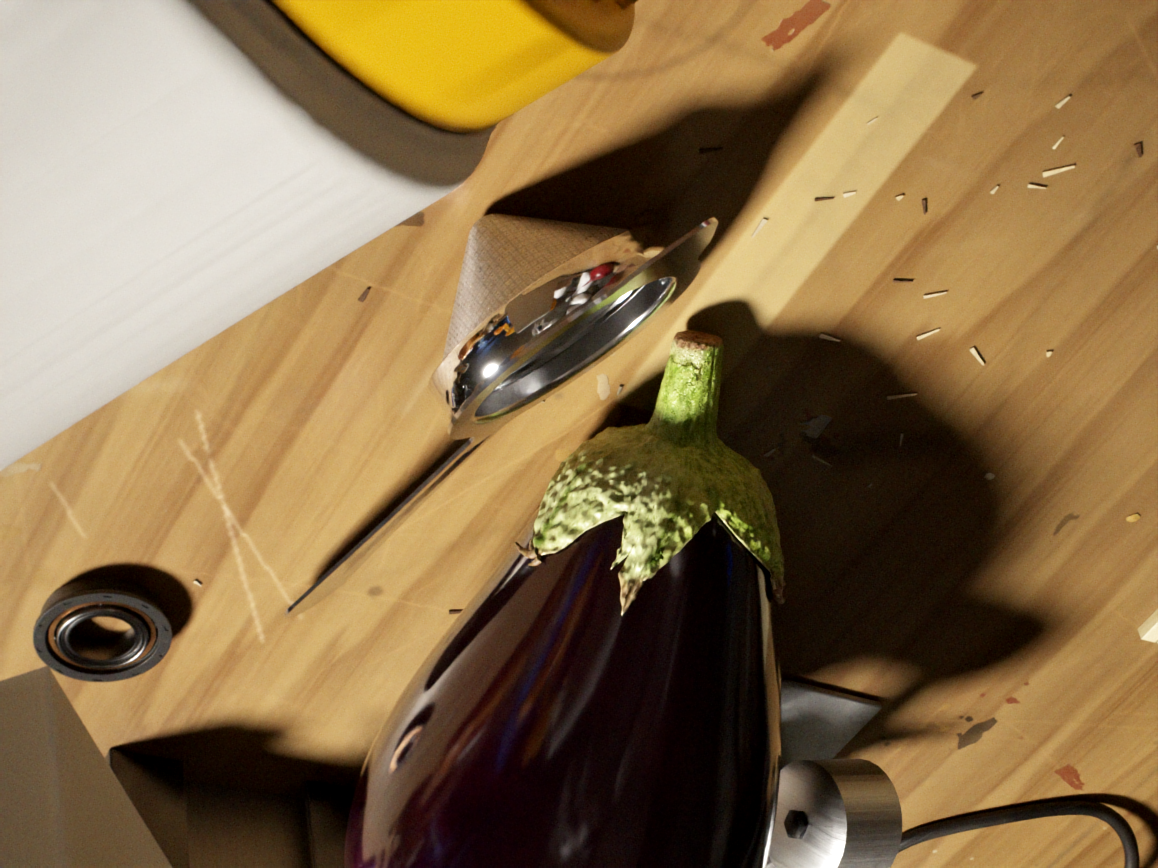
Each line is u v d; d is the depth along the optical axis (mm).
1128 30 483
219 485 533
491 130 248
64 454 515
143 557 546
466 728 513
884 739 665
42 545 536
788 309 527
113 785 102
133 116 203
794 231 509
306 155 214
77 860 90
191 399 510
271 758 616
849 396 553
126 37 197
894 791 600
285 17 205
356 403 522
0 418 236
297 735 610
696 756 513
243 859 607
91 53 197
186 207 214
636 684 508
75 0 194
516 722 509
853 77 479
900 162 499
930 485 584
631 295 508
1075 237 527
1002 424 572
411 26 209
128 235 215
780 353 537
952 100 489
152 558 547
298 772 623
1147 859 748
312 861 618
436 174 233
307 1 203
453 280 500
